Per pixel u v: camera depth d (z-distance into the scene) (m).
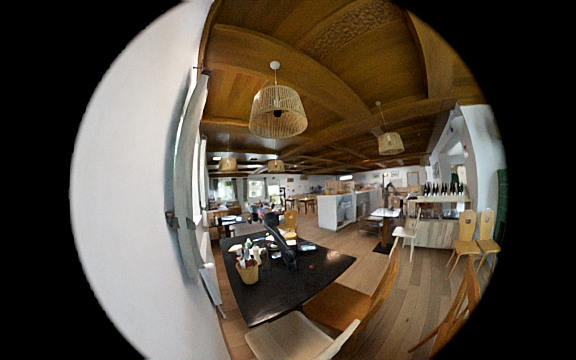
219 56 0.550
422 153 3.416
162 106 0.279
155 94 0.189
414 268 0.986
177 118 0.516
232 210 6.776
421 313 0.334
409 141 2.964
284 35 0.511
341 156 5.680
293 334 0.401
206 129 1.792
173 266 0.368
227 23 0.266
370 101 1.430
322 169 8.603
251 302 0.426
